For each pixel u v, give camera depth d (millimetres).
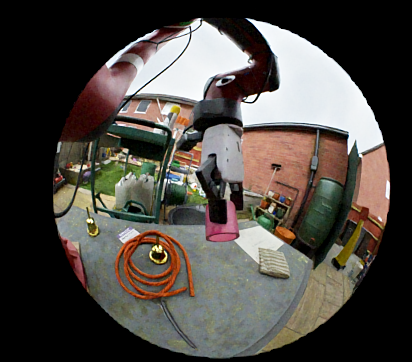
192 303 113
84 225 82
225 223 154
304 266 269
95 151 216
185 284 159
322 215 859
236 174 179
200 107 150
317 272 645
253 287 188
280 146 2103
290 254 367
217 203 151
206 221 188
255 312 101
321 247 981
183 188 1279
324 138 1183
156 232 185
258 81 123
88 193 574
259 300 140
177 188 1199
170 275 167
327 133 1088
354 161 504
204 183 133
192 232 378
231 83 133
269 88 137
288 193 1854
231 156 160
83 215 98
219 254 306
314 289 371
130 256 138
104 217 197
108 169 1682
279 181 2063
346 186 795
